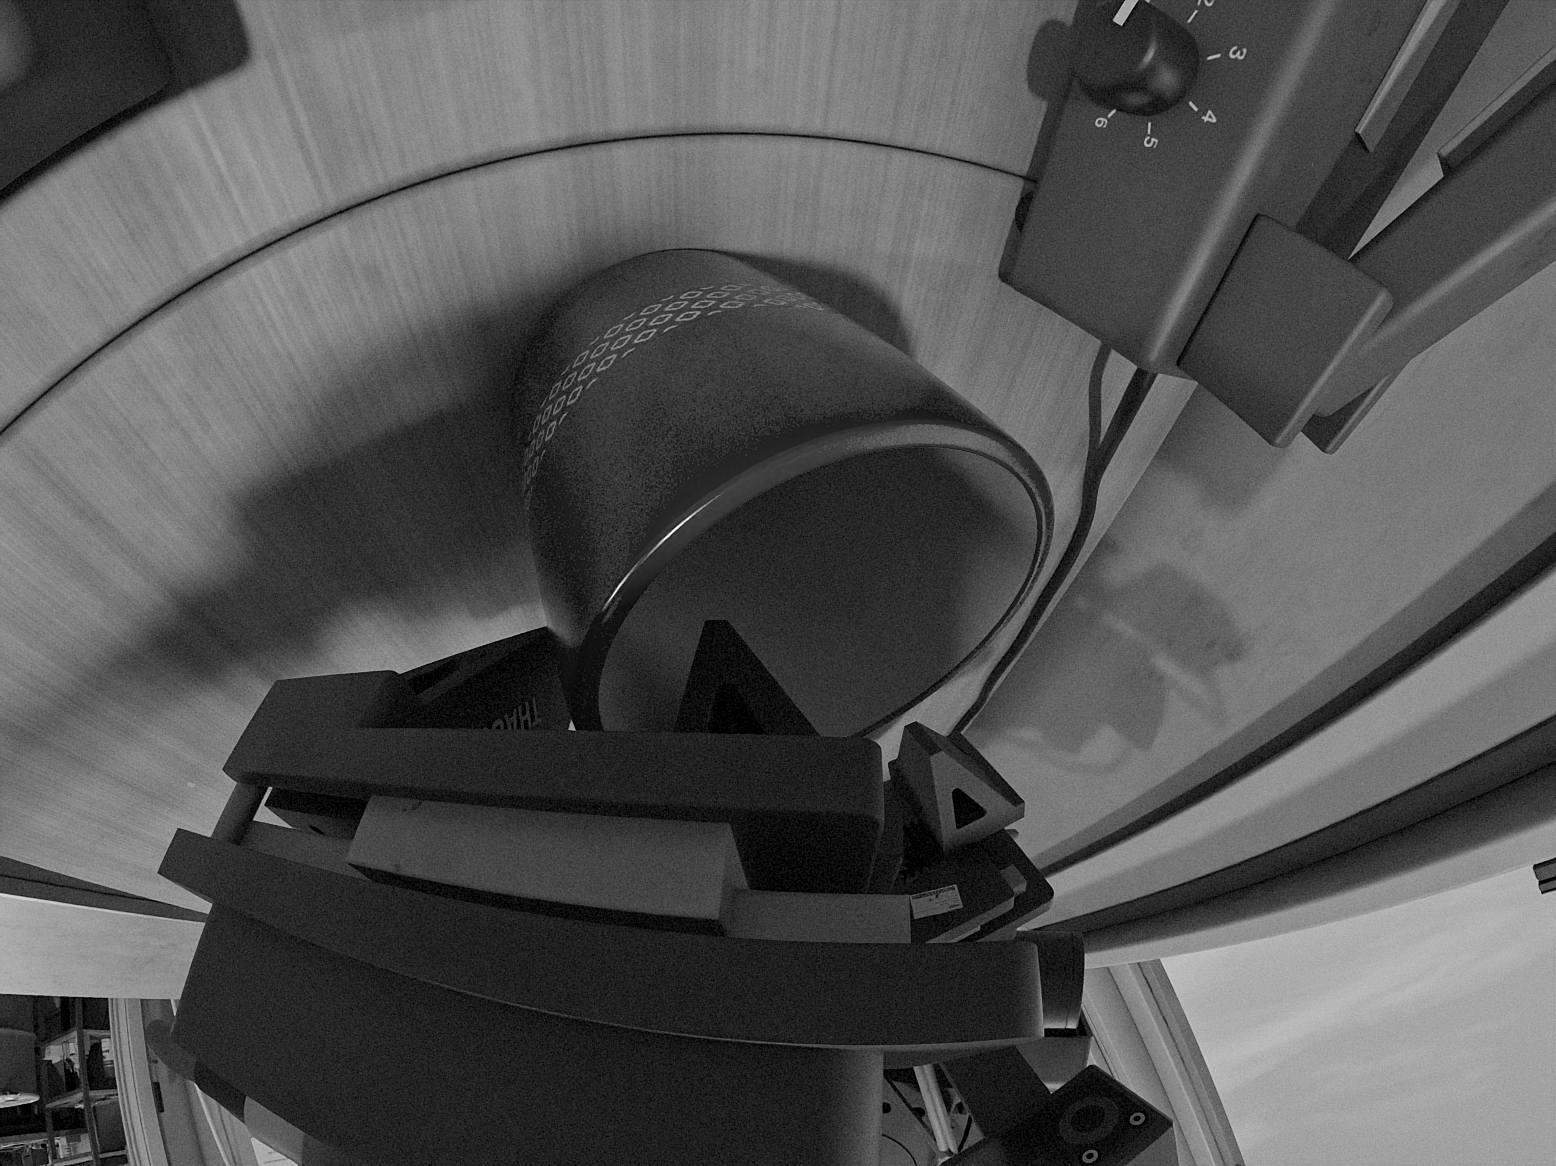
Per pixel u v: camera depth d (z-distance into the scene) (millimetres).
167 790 100
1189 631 271
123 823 91
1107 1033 496
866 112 55
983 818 168
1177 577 263
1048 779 472
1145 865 360
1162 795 341
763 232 78
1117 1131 115
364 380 65
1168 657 295
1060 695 414
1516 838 83
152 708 79
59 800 63
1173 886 353
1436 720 126
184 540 59
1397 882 140
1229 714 262
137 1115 619
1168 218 54
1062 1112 136
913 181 73
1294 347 55
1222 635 248
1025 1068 157
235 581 77
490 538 122
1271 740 237
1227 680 256
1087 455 204
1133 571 294
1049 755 458
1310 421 84
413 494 96
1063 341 135
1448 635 117
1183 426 208
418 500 98
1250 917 237
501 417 93
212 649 84
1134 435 199
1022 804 171
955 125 59
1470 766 119
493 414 91
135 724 76
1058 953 205
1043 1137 130
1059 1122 131
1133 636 317
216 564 70
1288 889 224
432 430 85
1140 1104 120
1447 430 84
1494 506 78
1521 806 86
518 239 58
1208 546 232
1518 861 82
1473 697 106
